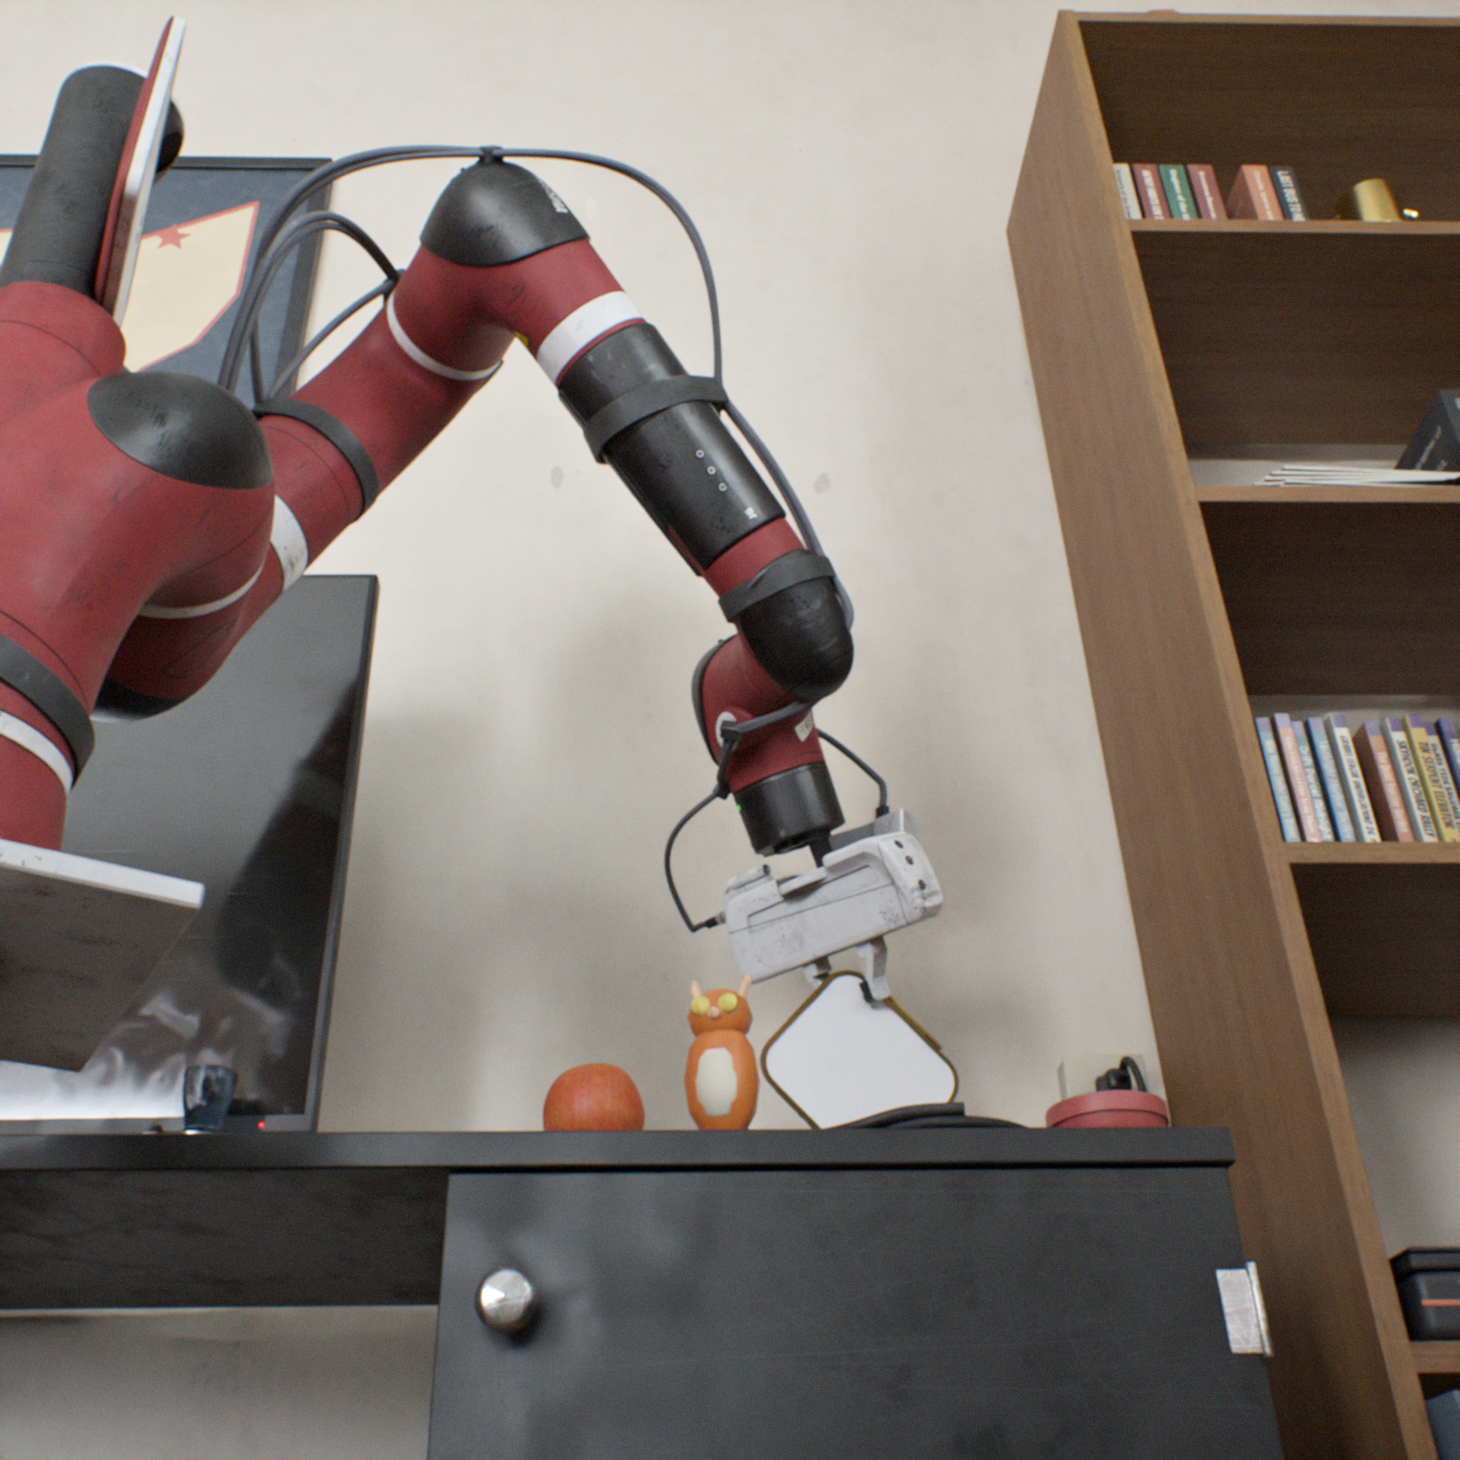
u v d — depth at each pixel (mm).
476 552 1656
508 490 1705
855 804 1496
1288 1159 1056
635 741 1530
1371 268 1517
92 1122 1101
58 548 758
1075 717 1559
